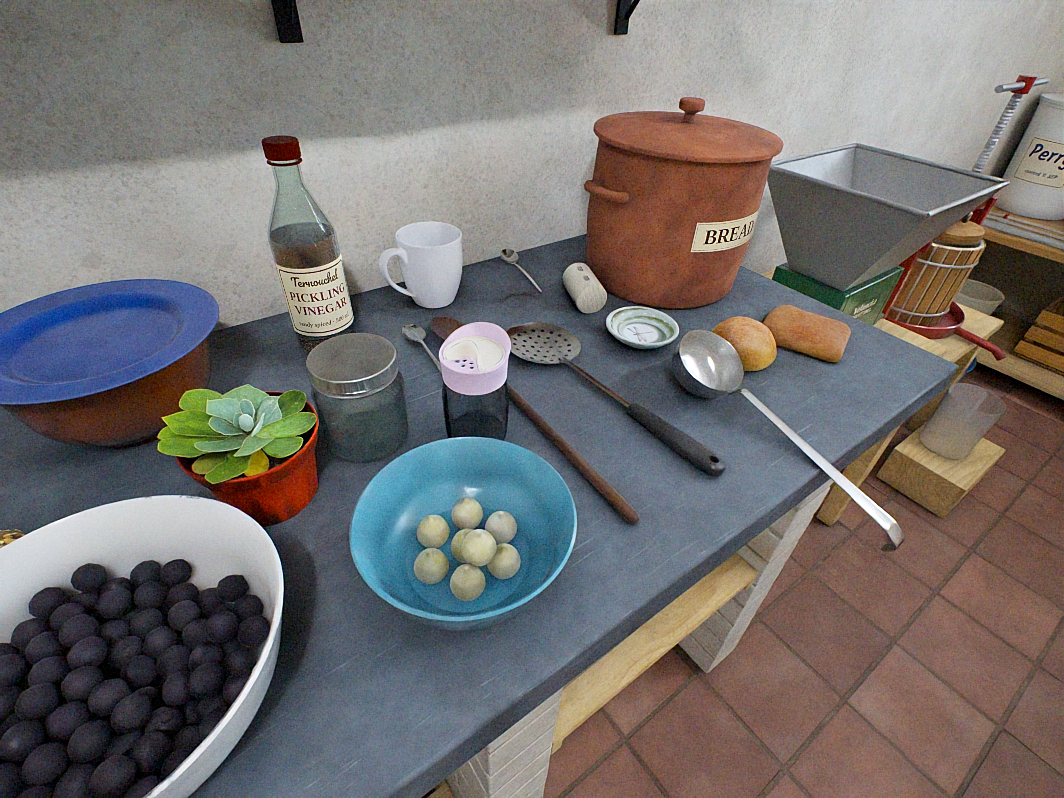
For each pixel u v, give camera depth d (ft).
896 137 5.020
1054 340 6.645
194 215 2.004
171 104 1.794
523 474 1.520
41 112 1.624
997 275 8.086
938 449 5.403
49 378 1.485
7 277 1.781
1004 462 5.913
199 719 1.035
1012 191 6.860
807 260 3.556
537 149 2.744
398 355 2.173
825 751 3.619
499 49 2.351
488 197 2.723
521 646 1.267
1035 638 4.316
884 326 4.096
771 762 3.555
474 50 2.290
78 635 1.066
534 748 2.147
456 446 1.529
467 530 1.369
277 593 1.047
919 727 3.762
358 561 1.201
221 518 1.218
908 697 3.917
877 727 3.751
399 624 1.296
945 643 4.251
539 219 2.998
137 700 0.981
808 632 4.275
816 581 4.642
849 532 5.069
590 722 3.697
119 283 1.840
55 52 1.575
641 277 2.476
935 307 4.936
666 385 2.092
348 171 2.248
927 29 4.335
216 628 1.102
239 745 1.084
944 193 3.567
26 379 1.472
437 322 2.328
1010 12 5.037
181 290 1.823
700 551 1.496
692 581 1.532
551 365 2.164
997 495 5.523
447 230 2.449
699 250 2.344
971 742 3.701
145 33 1.666
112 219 1.864
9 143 1.618
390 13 2.030
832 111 4.154
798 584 4.614
